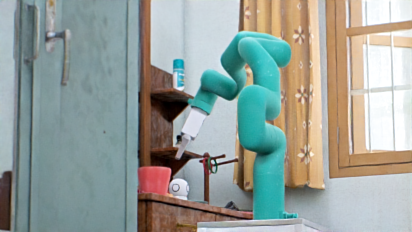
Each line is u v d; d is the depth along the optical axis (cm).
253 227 264.7
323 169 379.9
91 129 241.2
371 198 371.6
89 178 238.9
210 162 364.0
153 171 297.4
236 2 402.2
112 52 253.0
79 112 236.6
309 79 378.3
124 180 254.6
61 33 223.5
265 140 279.2
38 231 217.1
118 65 255.4
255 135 277.8
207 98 330.3
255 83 289.0
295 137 378.9
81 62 238.8
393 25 377.5
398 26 376.7
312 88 370.4
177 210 300.0
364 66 380.7
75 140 234.2
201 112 330.1
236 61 308.9
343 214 374.7
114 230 248.3
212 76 323.7
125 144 256.2
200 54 405.1
